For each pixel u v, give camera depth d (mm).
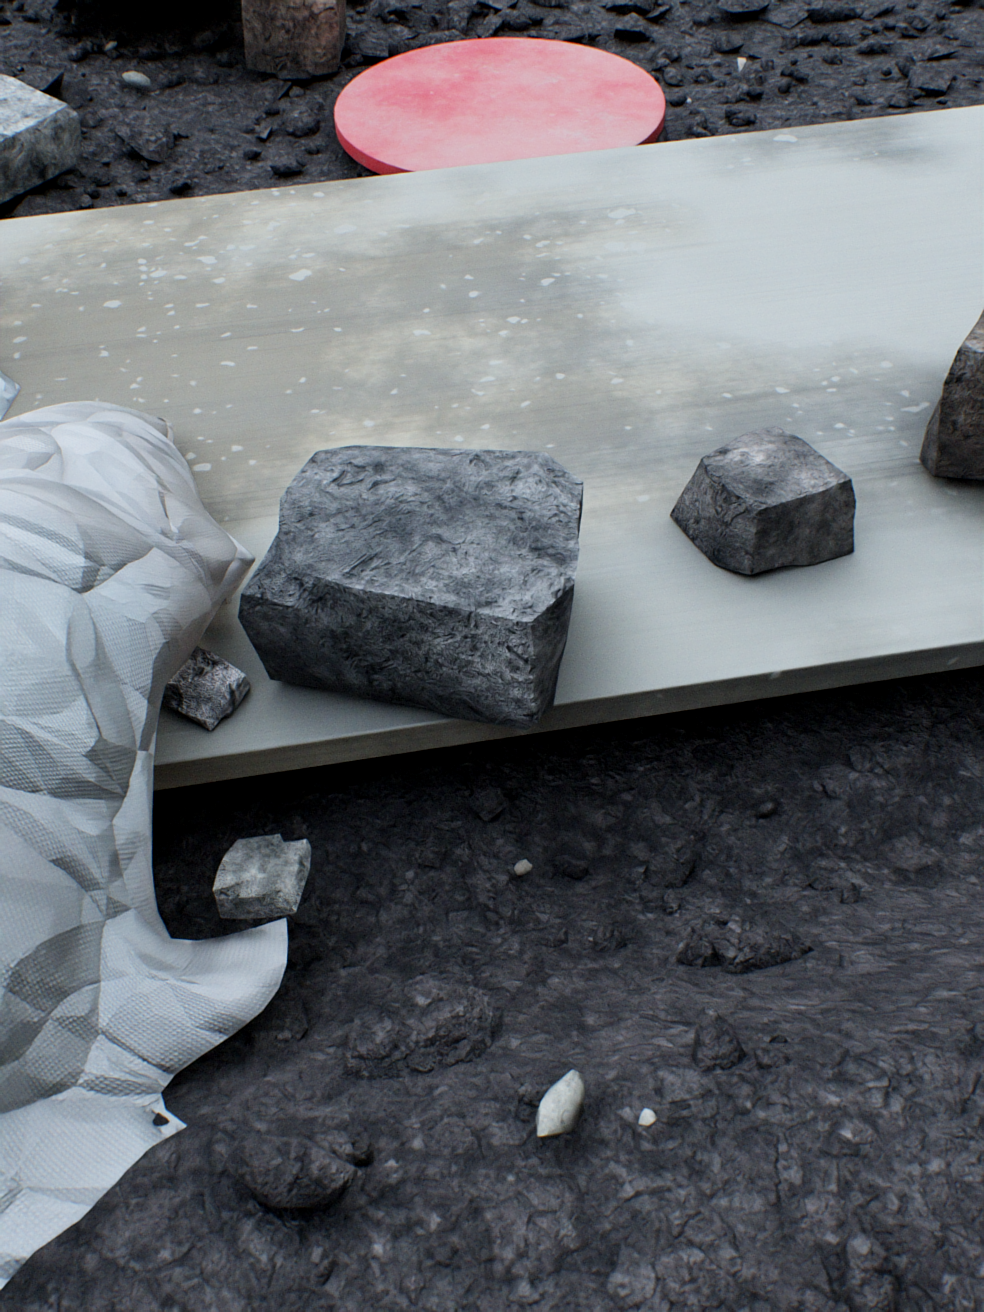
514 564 477
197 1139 372
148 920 439
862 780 574
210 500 659
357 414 713
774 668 542
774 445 585
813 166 933
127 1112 385
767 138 978
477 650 481
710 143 977
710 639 557
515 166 965
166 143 1077
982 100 1123
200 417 721
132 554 485
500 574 473
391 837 557
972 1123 333
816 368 722
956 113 994
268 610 509
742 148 966
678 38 1293
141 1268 335
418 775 585
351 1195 348
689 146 975
